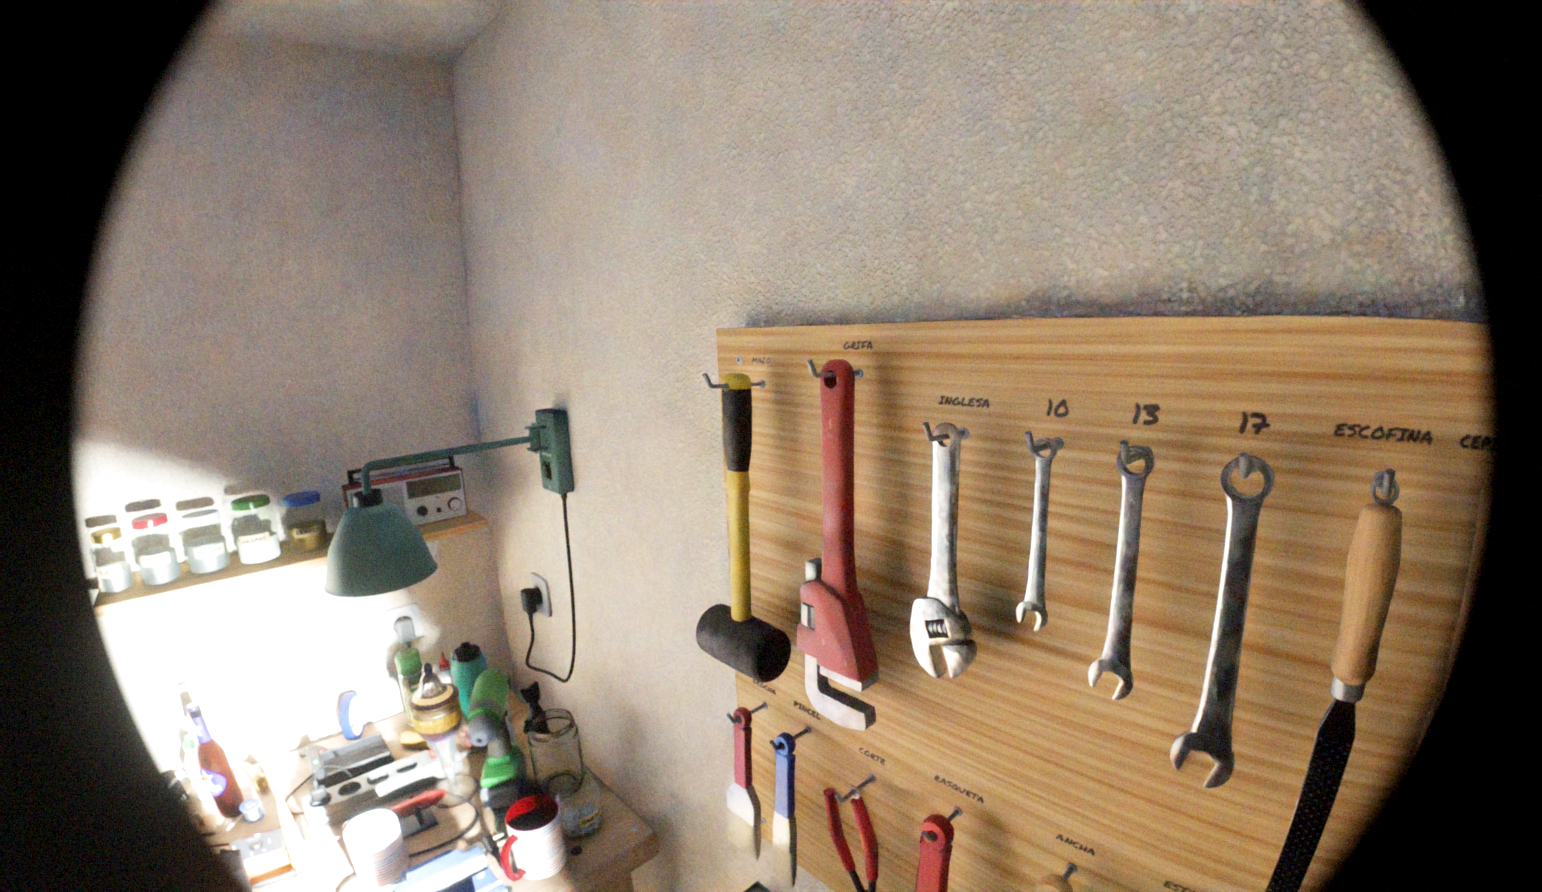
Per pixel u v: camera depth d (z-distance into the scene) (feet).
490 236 3.959
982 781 1.715
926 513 1.735
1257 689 1.186
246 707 3.539
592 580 3.549
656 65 2.481
